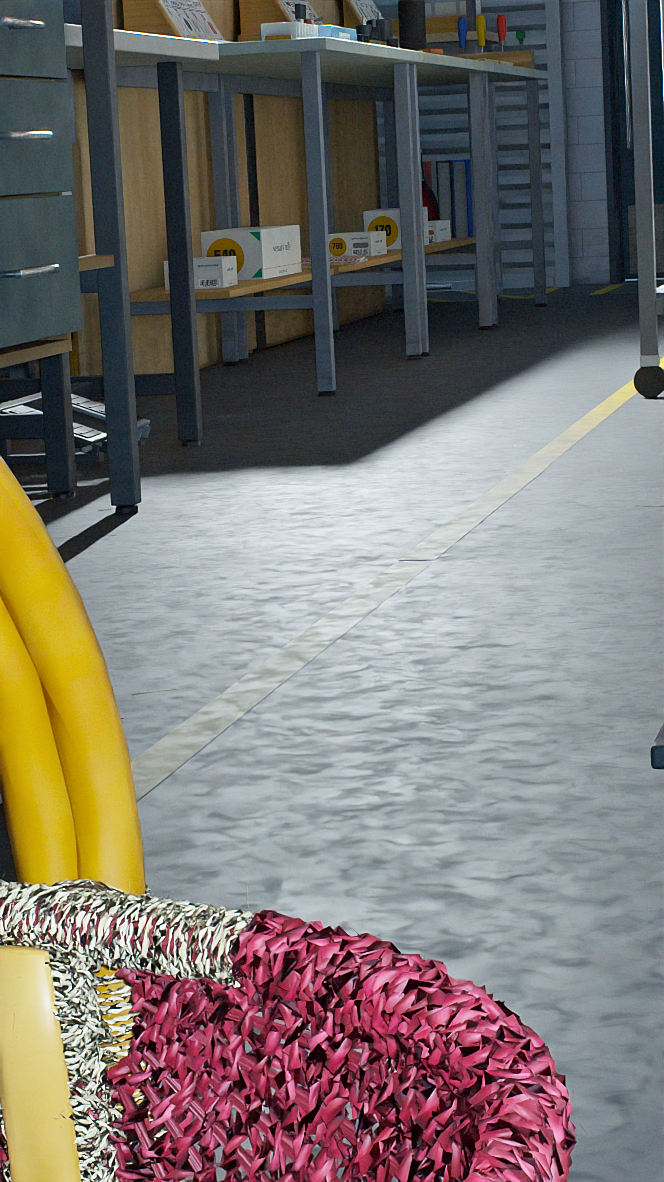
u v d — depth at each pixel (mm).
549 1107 645
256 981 752
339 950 733
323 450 5293
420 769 2478
